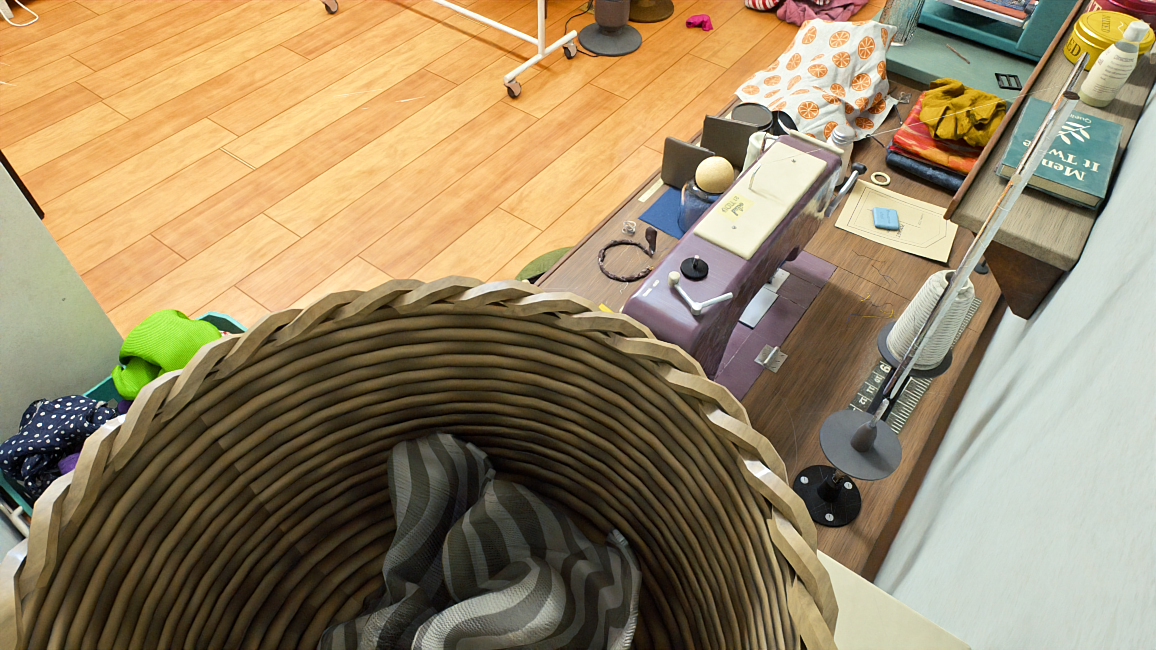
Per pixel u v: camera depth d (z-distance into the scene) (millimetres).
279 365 295
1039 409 590
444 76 2953
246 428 301
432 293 297
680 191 1367
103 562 254
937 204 1364
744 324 1212
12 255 1421
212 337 1590
